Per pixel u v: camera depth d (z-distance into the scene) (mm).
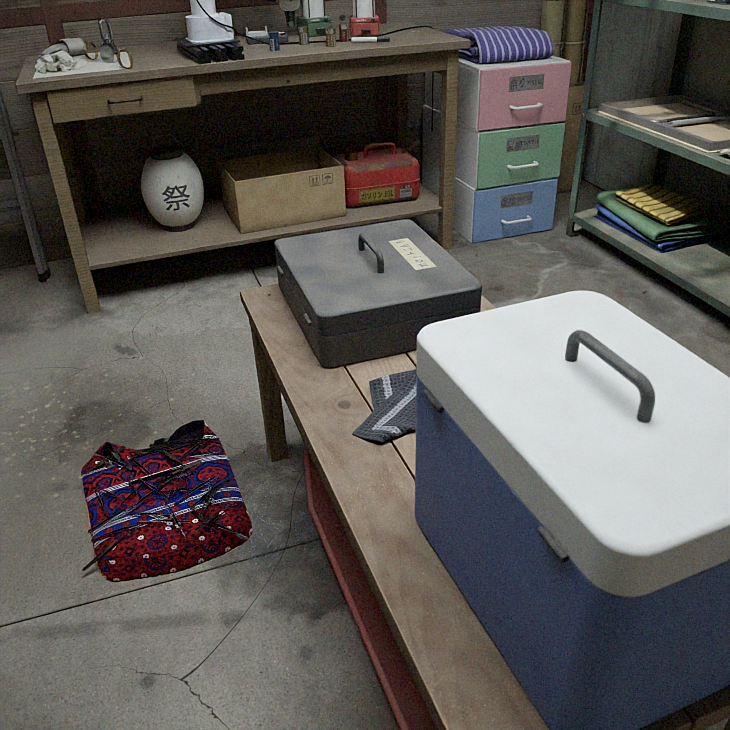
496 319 856
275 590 1466
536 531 656
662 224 2607
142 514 1612
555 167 2884
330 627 1386
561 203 3309
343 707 1243
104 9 2523
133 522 1595
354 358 1329
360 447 1130
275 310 1526
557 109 2744
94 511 1645
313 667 1312
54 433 1937
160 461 1785
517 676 773
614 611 584
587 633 614
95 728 1218
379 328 1313
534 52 2656
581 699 661
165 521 1582
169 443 1850
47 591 1476
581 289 2566
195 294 2623
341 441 1144
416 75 3050
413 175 2809
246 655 1337
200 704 1254
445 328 841
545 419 688
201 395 2071
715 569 598
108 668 1319
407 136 3094
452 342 814
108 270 2829
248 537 1588
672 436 659
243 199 2566
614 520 572
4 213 2630
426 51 2420
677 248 2601
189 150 2889
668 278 2462
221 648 1351
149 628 1393
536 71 2634
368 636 1244
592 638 613
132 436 1916
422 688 795
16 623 1408
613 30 3113
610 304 880
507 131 2721
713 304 2285
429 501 913
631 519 572
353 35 2565
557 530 619
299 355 1369
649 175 3104
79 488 1745
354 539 977
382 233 1571
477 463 746
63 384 2141
